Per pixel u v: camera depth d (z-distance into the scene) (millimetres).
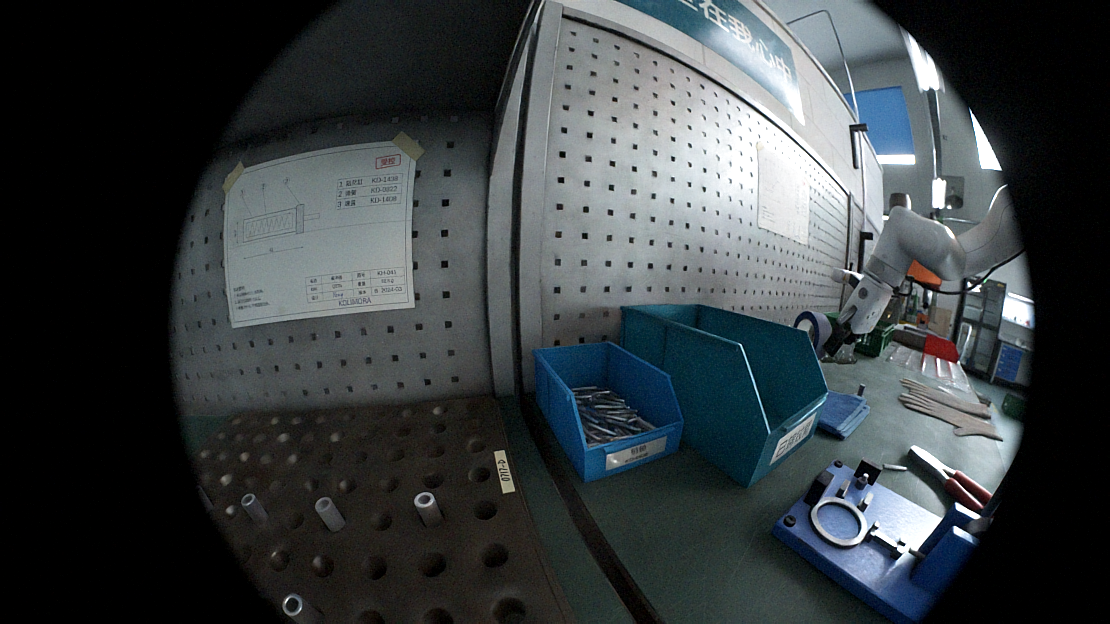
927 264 215
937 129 774
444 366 324
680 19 337
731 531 162
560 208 372
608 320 417
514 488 180
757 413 197
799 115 578
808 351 275
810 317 522
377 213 238
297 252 197
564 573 133
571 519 179
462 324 323
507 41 136
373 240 245
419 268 281
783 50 488
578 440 219
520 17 110
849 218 807
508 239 311
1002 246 102
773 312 634
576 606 111
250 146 123
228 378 160
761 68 466
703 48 383
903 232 250
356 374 269
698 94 377
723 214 471
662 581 128
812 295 739
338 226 218
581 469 221
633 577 132
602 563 168
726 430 227
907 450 201
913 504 117
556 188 329
